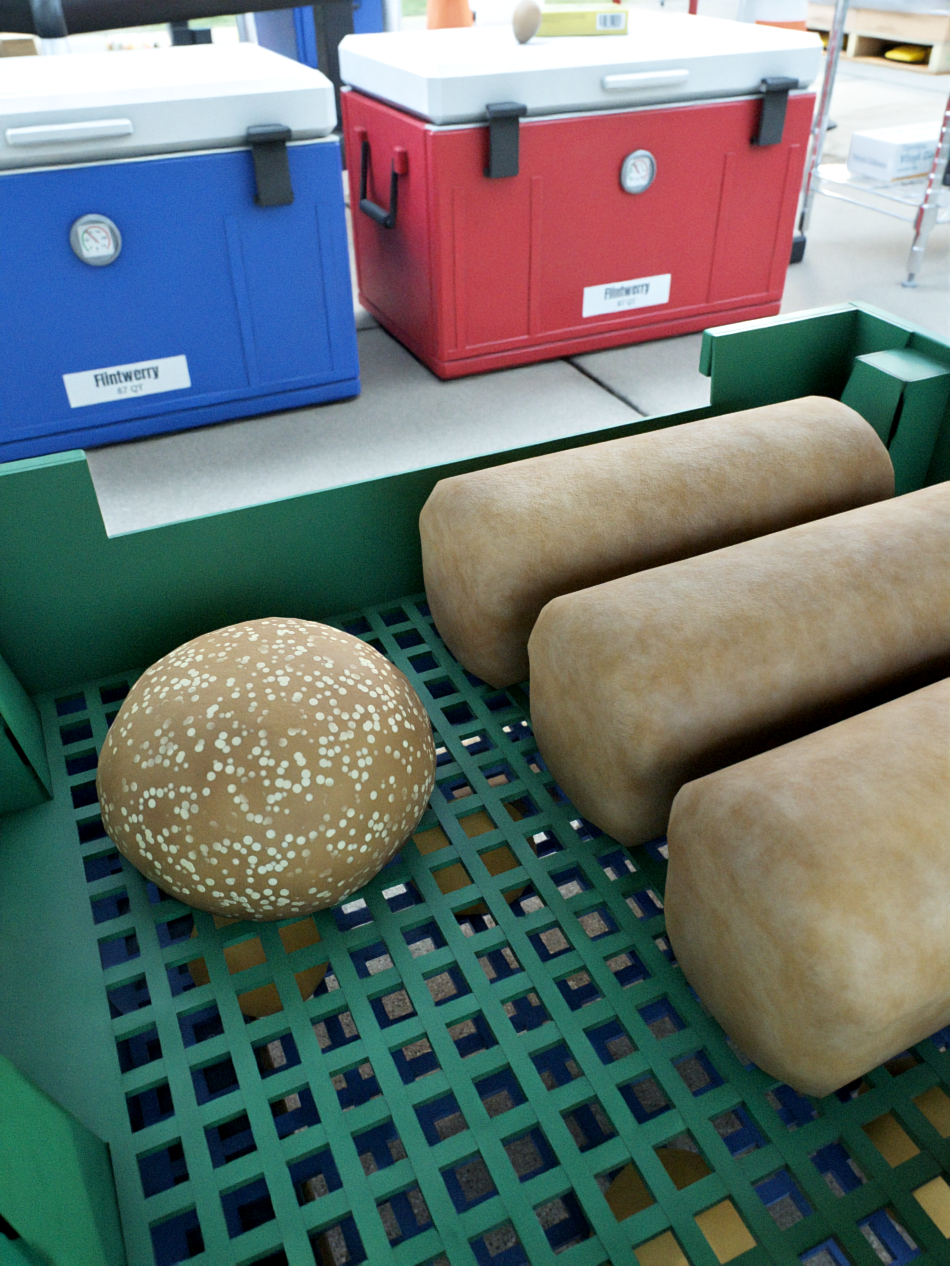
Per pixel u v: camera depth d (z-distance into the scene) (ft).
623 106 4.755
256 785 1.313
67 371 4.306
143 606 1.848
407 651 1.925
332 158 4.288
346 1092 1.622
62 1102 1.212
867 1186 1.124
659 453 1.789
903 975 1.015
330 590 1.996
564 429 4.690
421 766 1.462
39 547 1.725
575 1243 1.873
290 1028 1.291
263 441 4.627
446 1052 1.258
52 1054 1.263
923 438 2.091
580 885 1.963
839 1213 1.100
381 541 1.997
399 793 1.417
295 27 12.739
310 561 1.951
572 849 1.521
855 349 2.267
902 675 1.465
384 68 4.716
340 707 1.391
